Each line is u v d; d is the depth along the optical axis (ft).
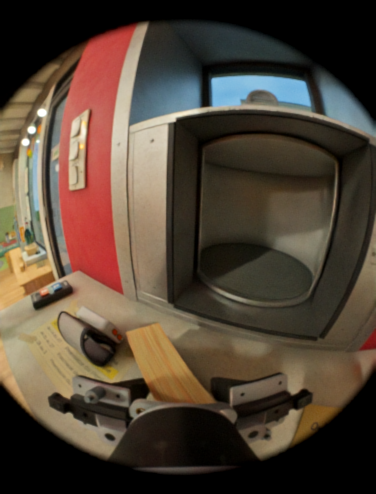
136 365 0.592
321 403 0.254
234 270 1.205
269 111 0.384
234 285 1.004
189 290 1.036
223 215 1.756
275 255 1.514
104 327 0.602
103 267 1.135
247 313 0.808
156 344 0.507
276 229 1.657
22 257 4.640
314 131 0.383
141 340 0.518
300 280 1.016
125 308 0.985
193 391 0.333
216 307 0.871
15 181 6.664
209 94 1.338
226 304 0.895
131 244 0.903
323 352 0.526
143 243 0.857
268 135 0.553
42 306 0.828
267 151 0.755
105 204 0.913
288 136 0.529
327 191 0.912
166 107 0.892
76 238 1.236
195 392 0.330
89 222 1.056
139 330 0.565
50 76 1.875
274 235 1.692
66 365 0.486
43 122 2.411
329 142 0.408
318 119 0.302
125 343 0.711
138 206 0.796
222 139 0.714
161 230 0.776
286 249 1.583
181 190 0.744
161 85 0.754
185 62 0.864
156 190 0.719
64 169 1.072
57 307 0.865
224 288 0.981
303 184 1.241
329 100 0.582
